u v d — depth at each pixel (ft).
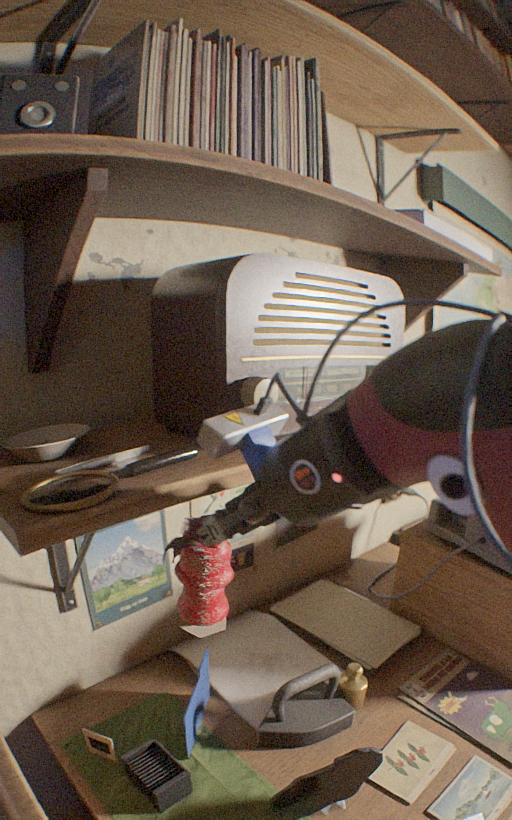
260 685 2.766
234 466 1.578
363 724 2.509
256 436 1.312
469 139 2.030
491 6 1.330
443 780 2.138
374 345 2.078
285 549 3.508
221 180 1.277
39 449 1.612
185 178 1.234
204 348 1.612
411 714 2.556
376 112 1.940
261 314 1.557
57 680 2.588
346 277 1.739
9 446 1.699
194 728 2.383
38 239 1.390
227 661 2.865
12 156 0.773
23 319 1.710
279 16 0.927
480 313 0.795
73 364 1.967
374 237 2.162
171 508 2.690
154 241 1.921
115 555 2.544
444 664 2.889
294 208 1.677
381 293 1.918
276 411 1.391
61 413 2.033
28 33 0.783
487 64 1.688
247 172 1.219
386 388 0.886
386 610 3.341
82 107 1.289
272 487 1.229
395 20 1.409
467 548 2.791
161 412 1.961
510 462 0.816
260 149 1.276
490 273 2.622
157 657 3.005
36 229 1.382
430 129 2.038
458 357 0.755
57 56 1.013
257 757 2.327
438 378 0.788
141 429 2.096
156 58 0.833
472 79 2.039
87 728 2.454
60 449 1.670
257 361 1.637
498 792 2.016
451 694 2.649
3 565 2.123
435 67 2.020
